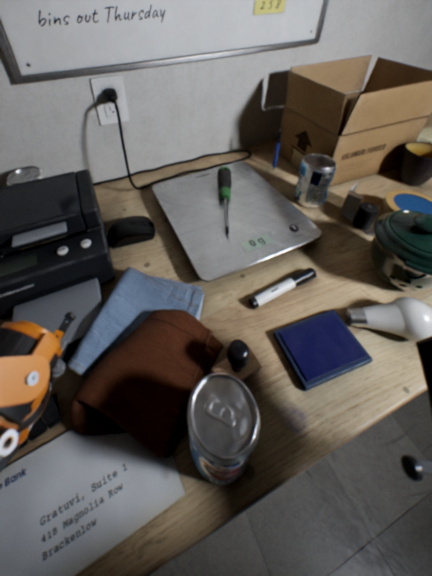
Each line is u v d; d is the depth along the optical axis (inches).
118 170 30.58
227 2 24.97
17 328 9.16
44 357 8.89
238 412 11.19
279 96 33.50
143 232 23.06
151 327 16.45
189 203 25.50
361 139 26.24
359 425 14.15
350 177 29.06
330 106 24.77
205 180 28.21
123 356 15.23
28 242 17.88
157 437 13.24
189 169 31.85
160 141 30.60
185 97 28.88
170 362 15.36
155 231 23.98
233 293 19.70
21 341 8.91
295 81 27.96
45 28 21.03
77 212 19.27
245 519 34.63
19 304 18.30
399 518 34.48
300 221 23.46
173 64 26.55
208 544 33.22
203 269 19.92
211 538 33.55
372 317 17.09
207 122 31.60
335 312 18.13
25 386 8.20
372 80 32.33
